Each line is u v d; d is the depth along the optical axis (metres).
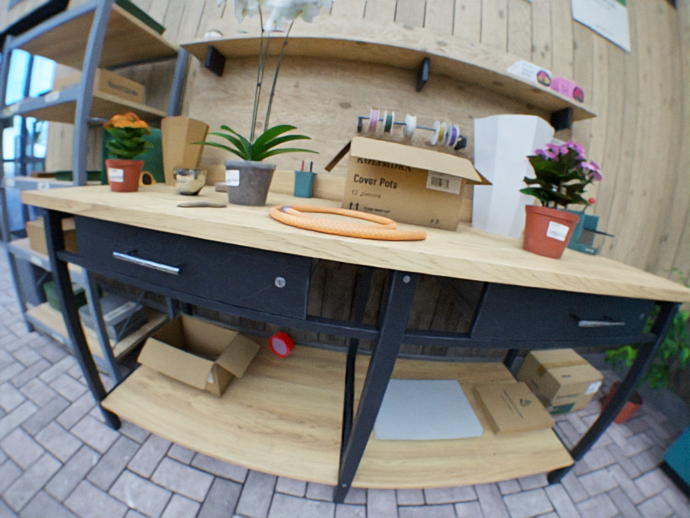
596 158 0.907
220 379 0.725
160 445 0.592
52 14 0.894
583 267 0.385
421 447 0.642
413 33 0.836
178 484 0.486
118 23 0.542
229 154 0.992
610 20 0.691
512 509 0.486
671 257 0.884
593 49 0.767
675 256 0.860
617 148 0.879
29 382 0.531
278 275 0.377
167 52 0.835
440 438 0.672
